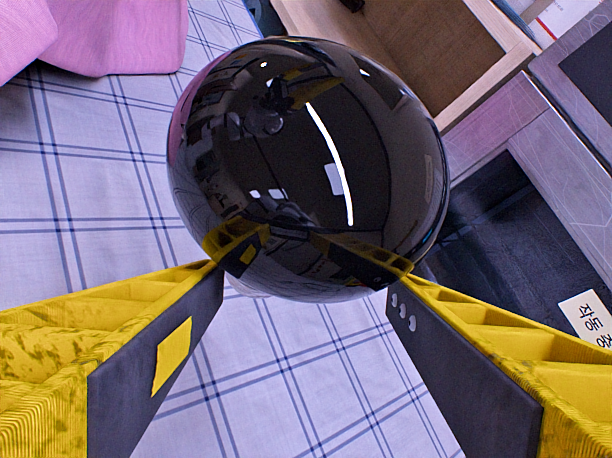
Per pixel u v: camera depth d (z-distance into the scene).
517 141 0.371
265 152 0.069
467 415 0.052
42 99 0.238
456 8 0.772
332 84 0.076
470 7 0.434
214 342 0.220
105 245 0.212
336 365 0.263
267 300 0.258
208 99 0.075
